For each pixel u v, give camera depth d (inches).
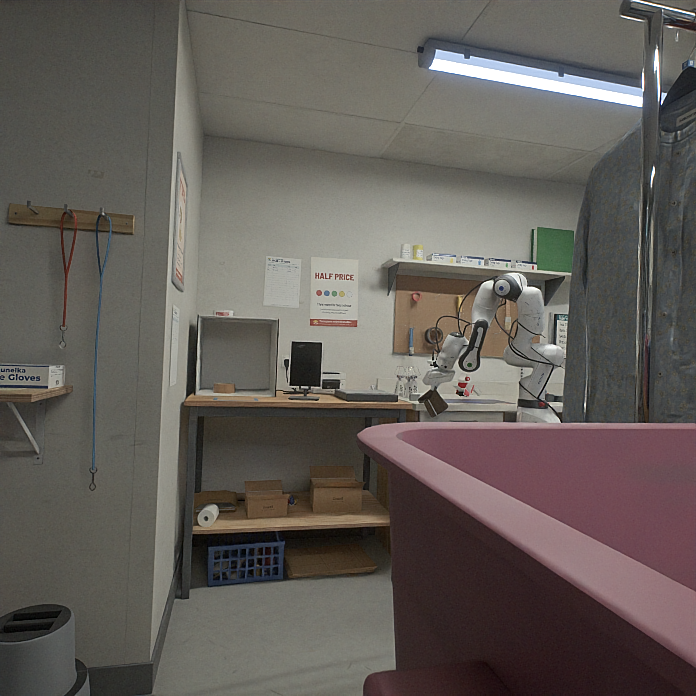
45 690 50.80
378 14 72.25
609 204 34.21
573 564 2.68
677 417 28.34
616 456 8.74
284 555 105.44
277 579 96.34
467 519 3.62
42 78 61.59
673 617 2.16
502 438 8.23
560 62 82.14
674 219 29.12
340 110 101.01
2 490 60.06
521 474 8.27
